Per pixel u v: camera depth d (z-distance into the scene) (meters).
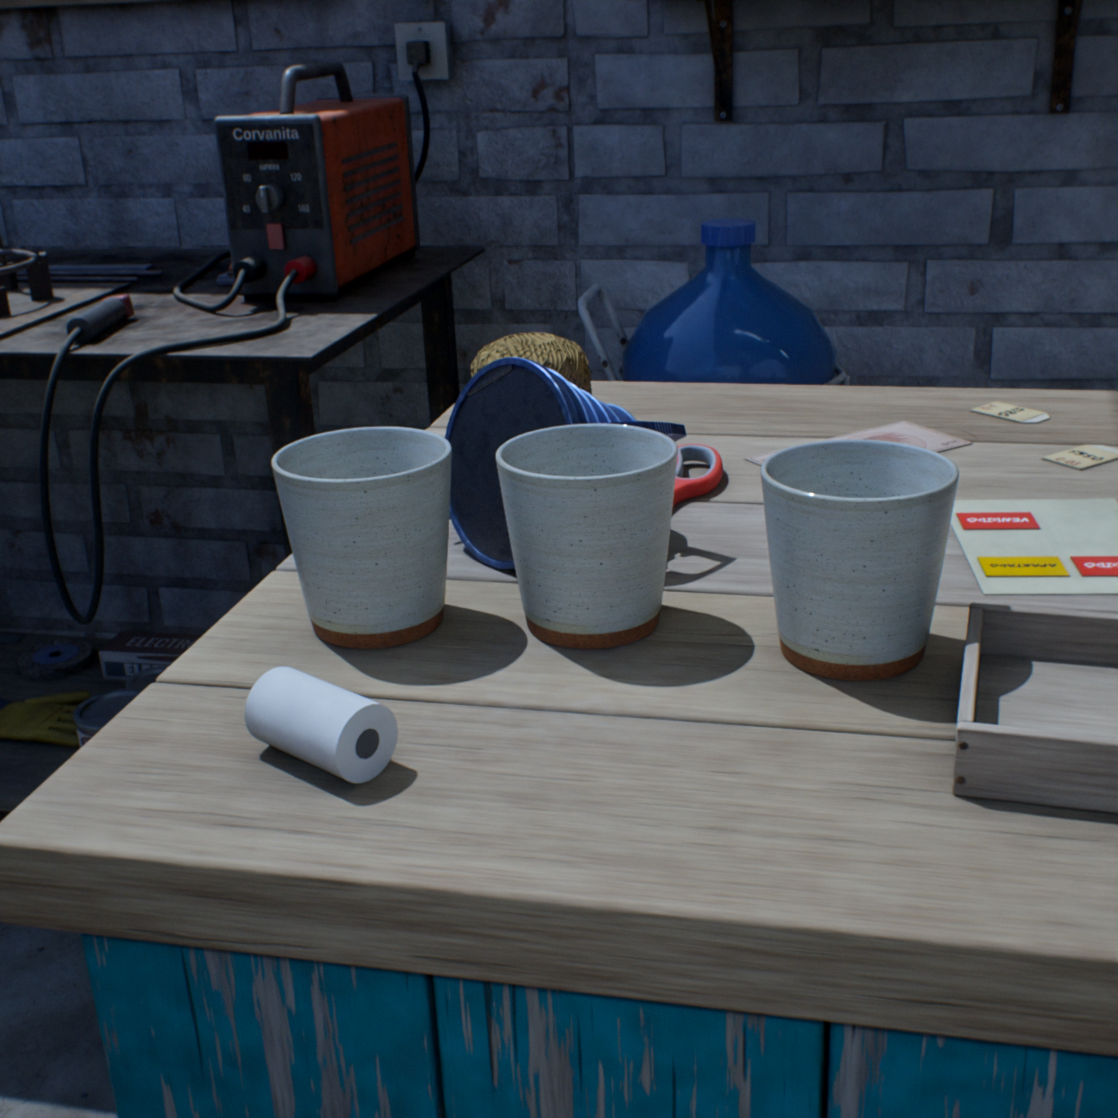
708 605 0.719
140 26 2.078
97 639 2.373
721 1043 0.523
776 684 0.635
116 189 2.186
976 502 0.839
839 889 0.491
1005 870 0.497
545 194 2.036
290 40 2.034
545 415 0.743
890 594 0.613
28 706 2.110
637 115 1.968
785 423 1.008
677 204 1.996
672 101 1.946
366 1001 0.555
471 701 0.634
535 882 0.502
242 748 0.601
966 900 0.482
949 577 0.739
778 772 0.565
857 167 1.922
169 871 0.528
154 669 2.041
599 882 0.500
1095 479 0.870
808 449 0.666
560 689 0.640
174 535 2.396
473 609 0.727
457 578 0.769
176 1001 0.578
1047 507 0.826
